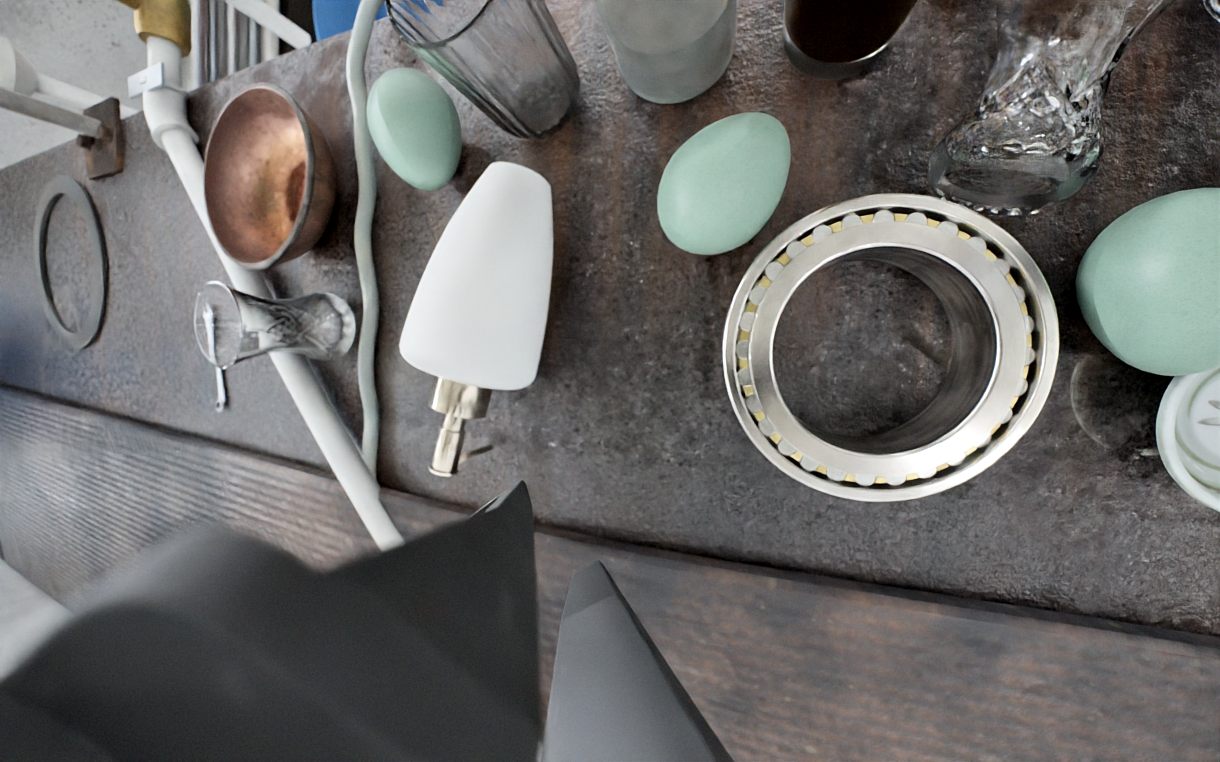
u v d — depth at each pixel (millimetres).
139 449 429
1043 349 147
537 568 258
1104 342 151
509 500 72
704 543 239
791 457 197
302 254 295
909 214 160
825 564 217
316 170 258
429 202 275
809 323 208
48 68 629
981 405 155
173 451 401
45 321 528
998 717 180
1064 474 176
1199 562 160
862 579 211
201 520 397
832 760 209
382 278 296
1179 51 145
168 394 423
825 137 194
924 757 193
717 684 227
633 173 228
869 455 172
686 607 228
